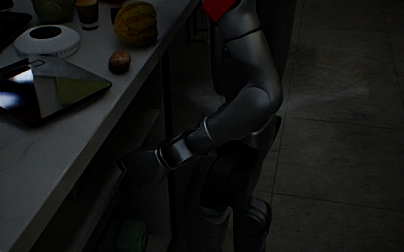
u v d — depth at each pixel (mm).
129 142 1232
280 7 866
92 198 1060
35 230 615
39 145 729
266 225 1377
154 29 977
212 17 779
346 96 2654
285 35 957
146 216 1621
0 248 562
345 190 2019
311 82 2788
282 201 1967
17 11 1194
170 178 1517
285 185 2048
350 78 2823
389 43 3219
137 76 922
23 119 749
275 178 2087
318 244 1776
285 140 2318
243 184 1056
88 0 1080
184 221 1126
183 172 1628
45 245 949
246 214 1359
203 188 1031
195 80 1636
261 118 812
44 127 769
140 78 941
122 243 1511
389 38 3288
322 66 2953
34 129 765
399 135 2343
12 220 599
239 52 784
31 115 758
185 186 1687
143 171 952
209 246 1137
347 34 3348
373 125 2417
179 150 899
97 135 771
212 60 942
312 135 2350
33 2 1103
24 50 956
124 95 867
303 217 1891
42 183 656
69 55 985
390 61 3000
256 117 812
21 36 986
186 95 1534
